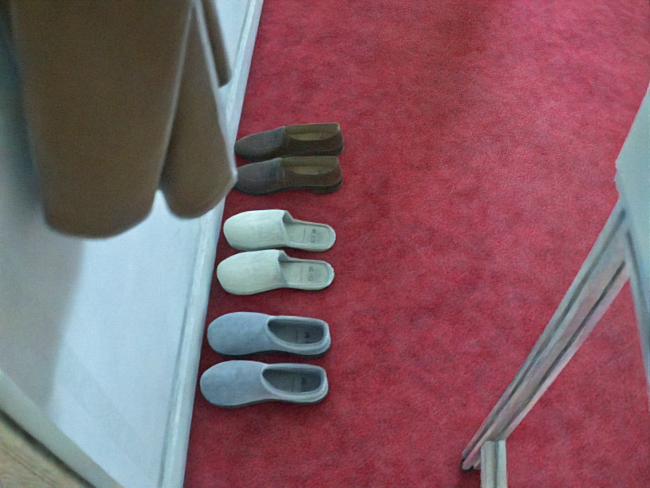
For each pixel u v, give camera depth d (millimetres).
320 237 1583
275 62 1982
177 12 520
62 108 506
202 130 661
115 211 609
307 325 1437
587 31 2117
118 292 916
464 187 1690
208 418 1341
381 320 1472
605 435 1291
